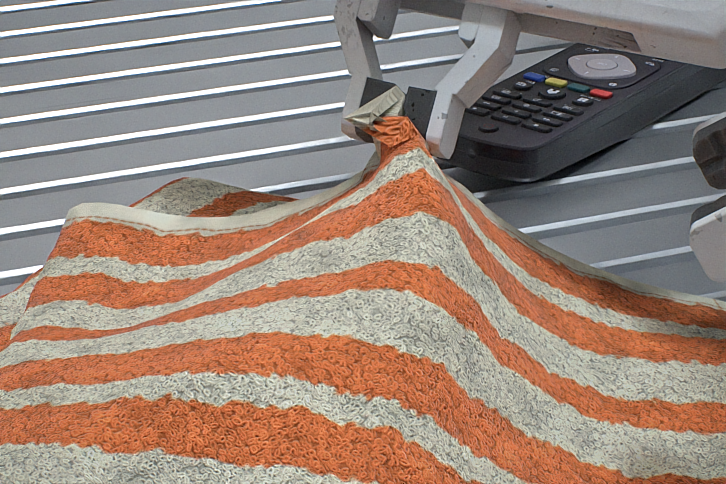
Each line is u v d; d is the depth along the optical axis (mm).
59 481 526
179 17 981
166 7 994
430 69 913
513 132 786
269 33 959
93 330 606
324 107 873
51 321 615
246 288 590
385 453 533
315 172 807
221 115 863
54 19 979
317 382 541
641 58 859
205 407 536
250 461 528
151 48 940
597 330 631
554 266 649
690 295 672
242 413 535
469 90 621
